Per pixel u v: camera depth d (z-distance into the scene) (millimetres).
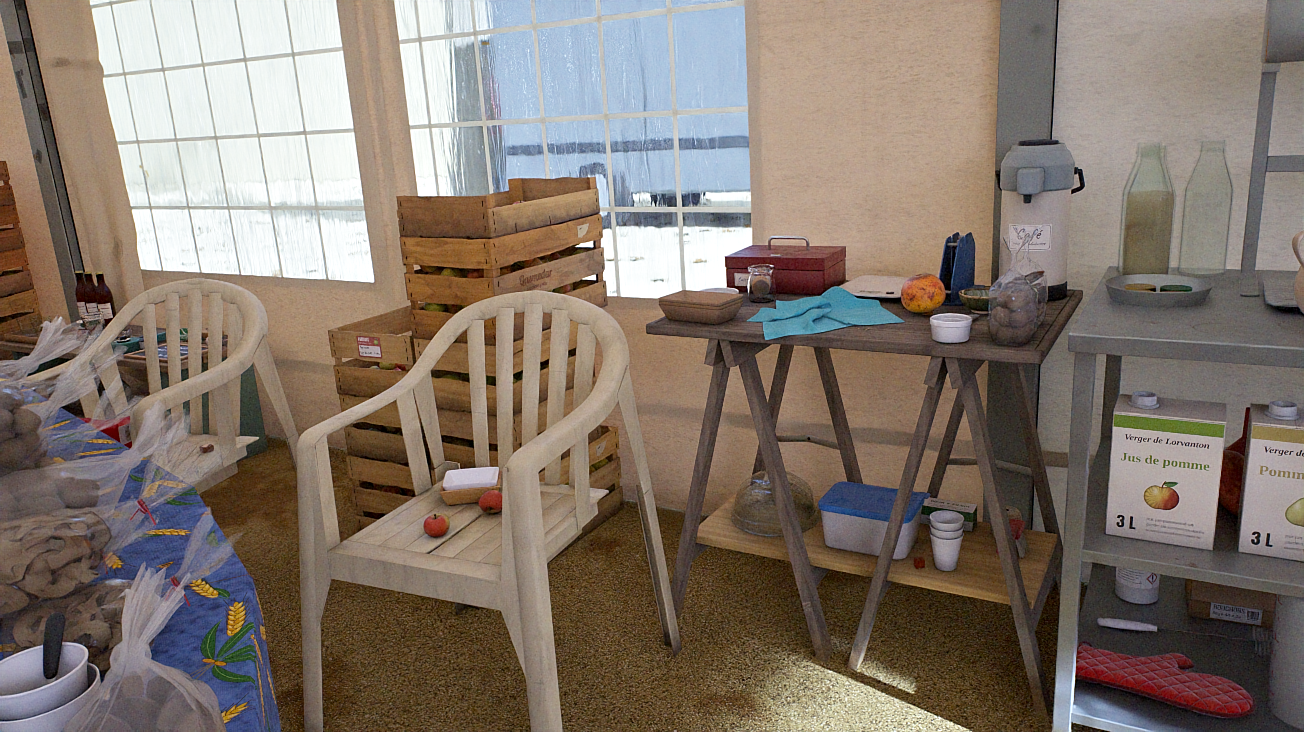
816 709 1947
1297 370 2035
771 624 2271
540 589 1641
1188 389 2150
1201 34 1964
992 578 1988
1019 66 2092
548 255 2553
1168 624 1958
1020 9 2062
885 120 2328
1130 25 2019
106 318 3952
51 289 4419
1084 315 1637
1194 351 1446
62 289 4368
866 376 2524
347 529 2944
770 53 2420
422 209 2402
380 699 2070
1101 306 1694
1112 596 2076
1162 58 2008
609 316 2017
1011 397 2288
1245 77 1945
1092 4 2040
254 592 978
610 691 2049
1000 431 2323
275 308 3657
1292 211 1966
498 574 1689
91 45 3758
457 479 2055
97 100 3829
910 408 2484
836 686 2019
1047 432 2319
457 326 2141
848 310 2043
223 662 840
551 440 1685
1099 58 2061
